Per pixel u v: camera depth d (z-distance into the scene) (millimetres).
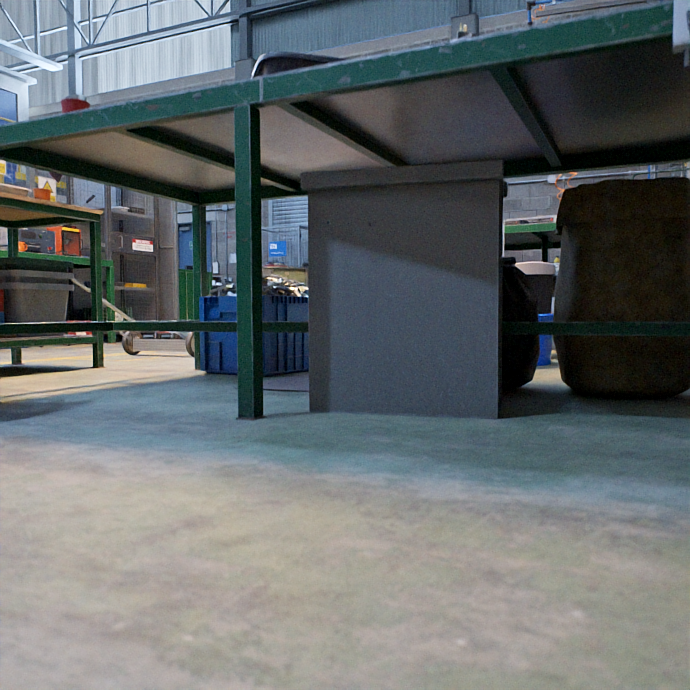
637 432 1490
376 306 1758
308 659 520
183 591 648
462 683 485
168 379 2757
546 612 599
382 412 1767
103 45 12806
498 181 1656
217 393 2263
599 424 1599
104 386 2502
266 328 2351
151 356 4269
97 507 932
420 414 1739
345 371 1791
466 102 1838
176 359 3973
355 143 2124
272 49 11461
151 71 12625
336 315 1790
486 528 833
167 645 543
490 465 1176
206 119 1986
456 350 1705
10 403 2034
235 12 11491
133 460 1231
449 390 1715
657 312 1973
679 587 652
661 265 1968
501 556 737
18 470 1157
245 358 1692
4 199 2862
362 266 1764
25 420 1705
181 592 646
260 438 1442
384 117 1975
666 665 508
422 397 1735
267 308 2837
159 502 956
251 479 1085
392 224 1736
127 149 2342
